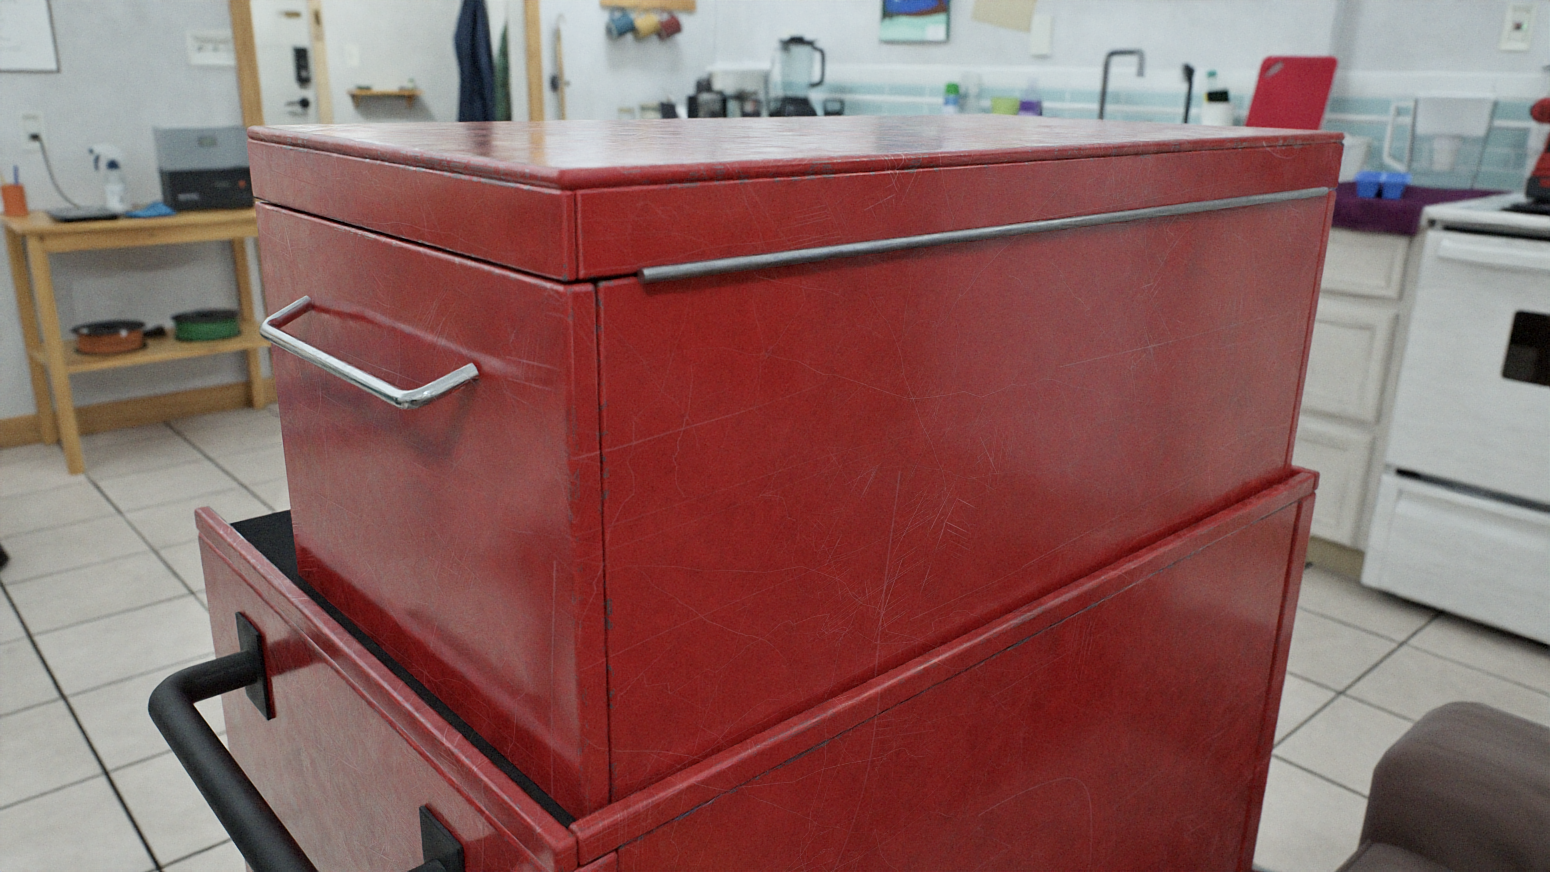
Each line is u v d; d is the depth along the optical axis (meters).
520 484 0.447
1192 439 0.742
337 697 0.600
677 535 0.457
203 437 3.649
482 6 6.293
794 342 0.476
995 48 3.894
